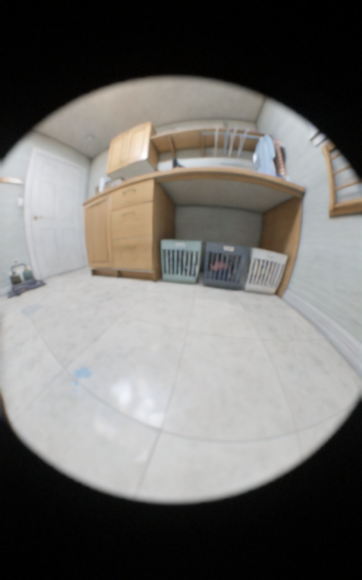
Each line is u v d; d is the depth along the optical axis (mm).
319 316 277
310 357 171
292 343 252
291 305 509
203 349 293
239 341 312
